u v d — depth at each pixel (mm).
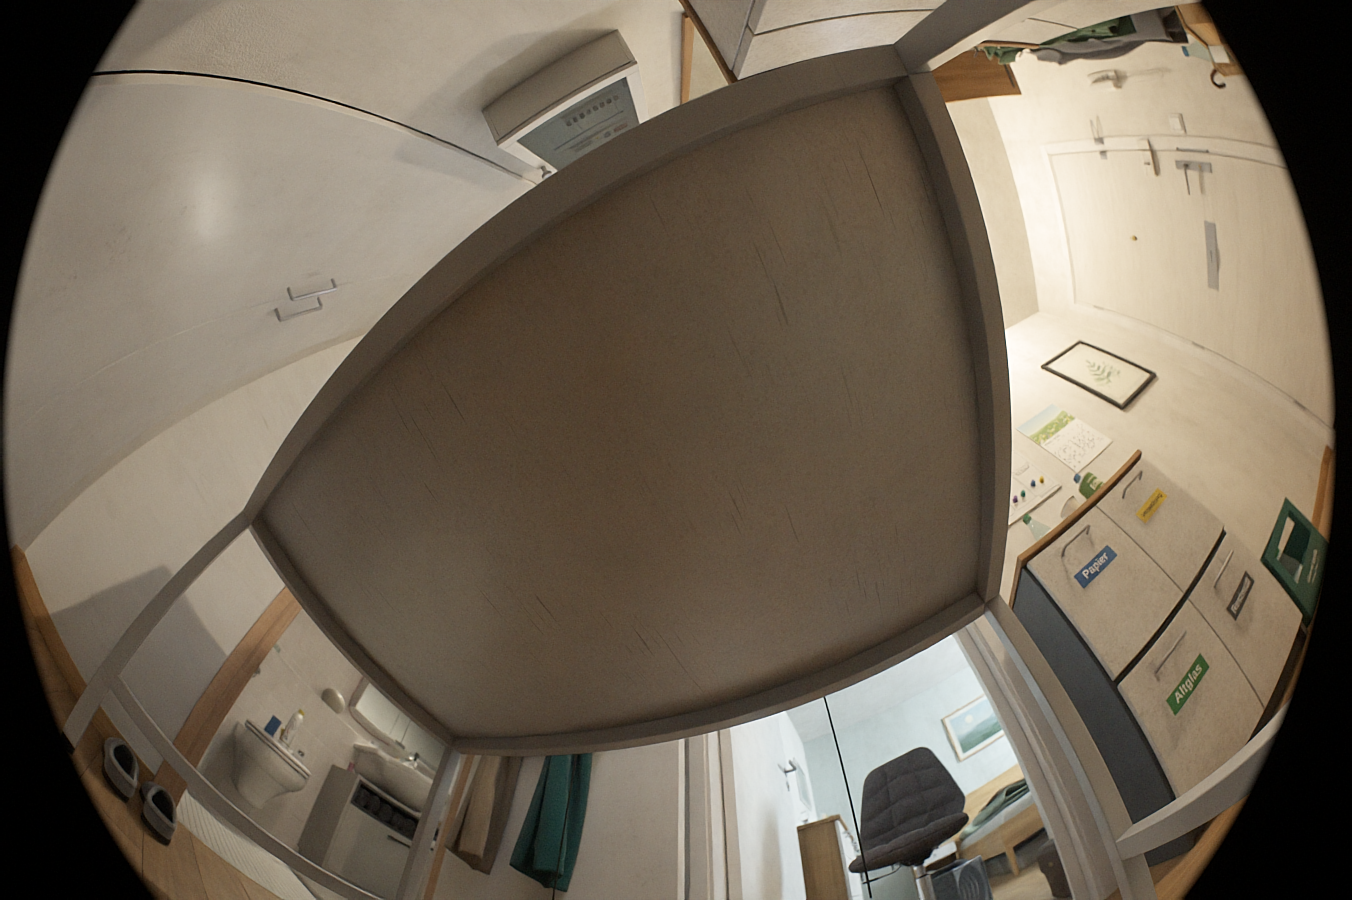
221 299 364
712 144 295
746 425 399
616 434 406
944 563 476
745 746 1134
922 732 3136
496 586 500
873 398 384
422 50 314
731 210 319
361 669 604
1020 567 661
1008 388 336
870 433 399
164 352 268
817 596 493
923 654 3207
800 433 401
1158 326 798
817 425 397
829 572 476
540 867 571
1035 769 425
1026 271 1768
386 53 272
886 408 387
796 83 241
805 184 306
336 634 581
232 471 634
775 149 294
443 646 573
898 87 248
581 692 596
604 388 387
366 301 1025
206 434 556
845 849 1121
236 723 706
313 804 857
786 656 546
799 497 431
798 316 355
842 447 406
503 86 528
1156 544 368
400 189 612
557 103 570
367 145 409
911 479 421
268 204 318
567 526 453
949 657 3282
